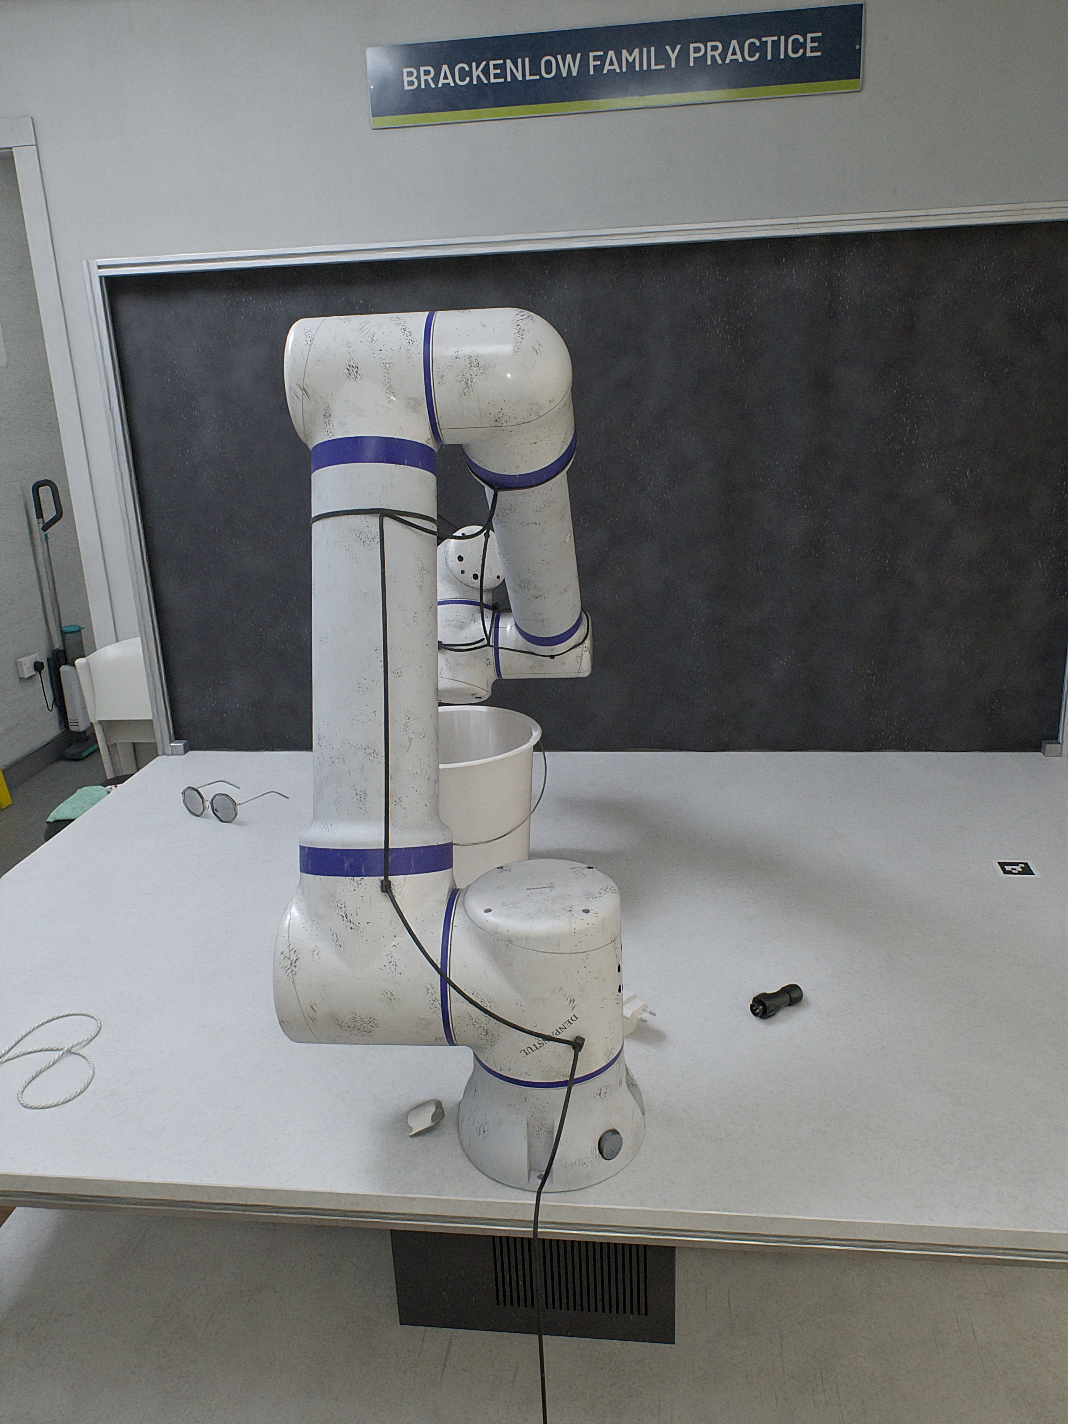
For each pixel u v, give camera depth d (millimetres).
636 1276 1531
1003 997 1387
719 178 2498
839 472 2098
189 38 2561
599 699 2293
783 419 2082
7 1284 1718
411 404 1111
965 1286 1635
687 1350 1551
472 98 2512
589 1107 1100
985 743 2218
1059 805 1947
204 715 2425
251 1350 1583
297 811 2075
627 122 2489
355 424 1103
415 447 1123
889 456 2073
